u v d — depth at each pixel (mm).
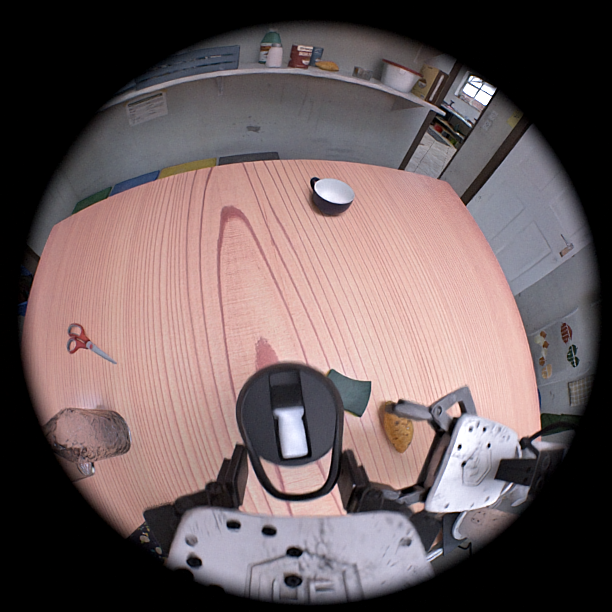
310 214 567
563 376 937
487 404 463
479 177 1413
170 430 333
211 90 573
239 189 564
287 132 929
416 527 70
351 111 838
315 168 654
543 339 1098
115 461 267
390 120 893
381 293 516
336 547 51
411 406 186
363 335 471
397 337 484
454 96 2930
